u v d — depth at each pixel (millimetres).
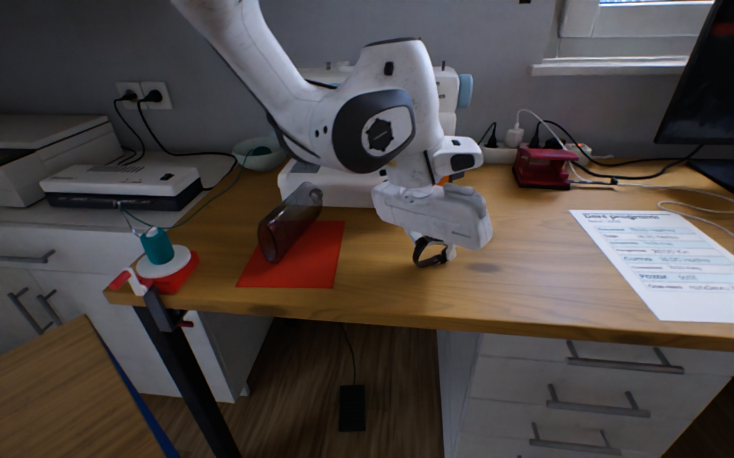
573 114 949
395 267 588
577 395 623
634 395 603
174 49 987
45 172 877
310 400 1154
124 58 1018
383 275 572
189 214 759
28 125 973
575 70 865
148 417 679
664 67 838
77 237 771
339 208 762
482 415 693
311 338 1368
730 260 576
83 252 794
